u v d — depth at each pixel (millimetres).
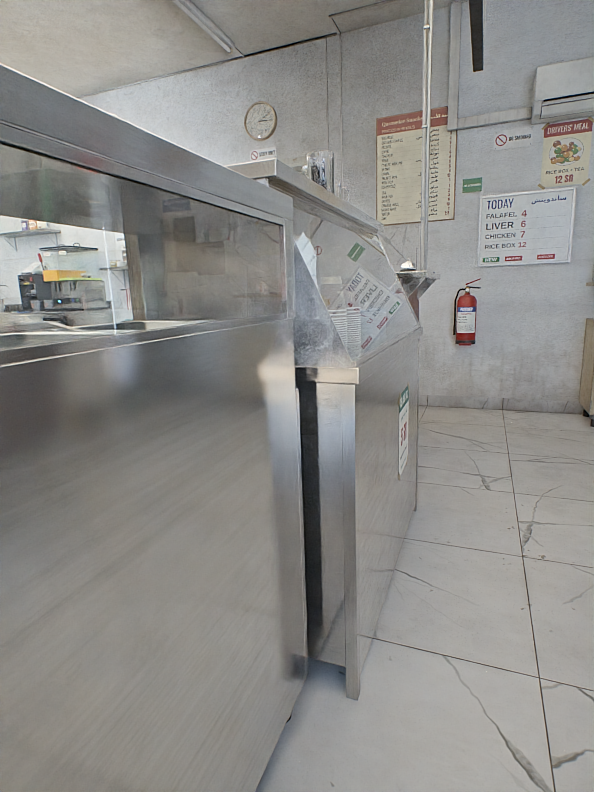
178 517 603
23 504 395
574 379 3605
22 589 398
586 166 3301
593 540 1851
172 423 582
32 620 408
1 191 584
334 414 1028
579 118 3261
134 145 499
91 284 4844
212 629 695
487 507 2160
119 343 492
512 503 2191
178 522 603
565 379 3628
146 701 559
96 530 473
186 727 642
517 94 3363
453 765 999
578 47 3183
